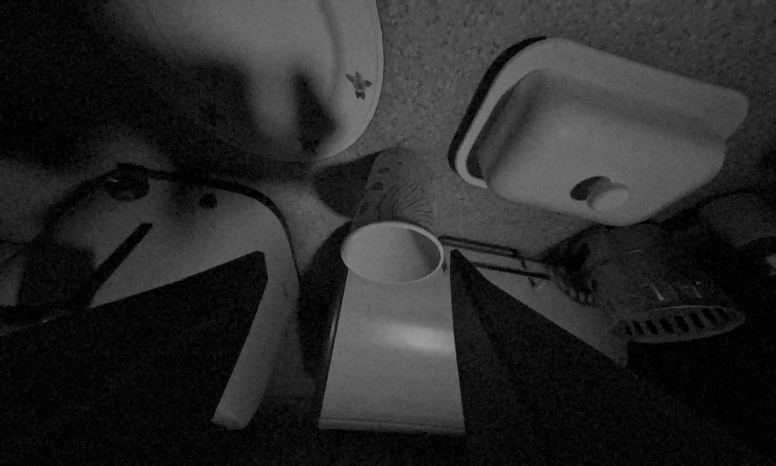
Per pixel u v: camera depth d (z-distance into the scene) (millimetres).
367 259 242
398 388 328
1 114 259
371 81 204
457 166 257
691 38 199
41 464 52
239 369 276
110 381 59
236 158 279
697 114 226
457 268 78
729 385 662
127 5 184
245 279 92
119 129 263
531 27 192
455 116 237
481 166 242
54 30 211
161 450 69
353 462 456
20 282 214
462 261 82
